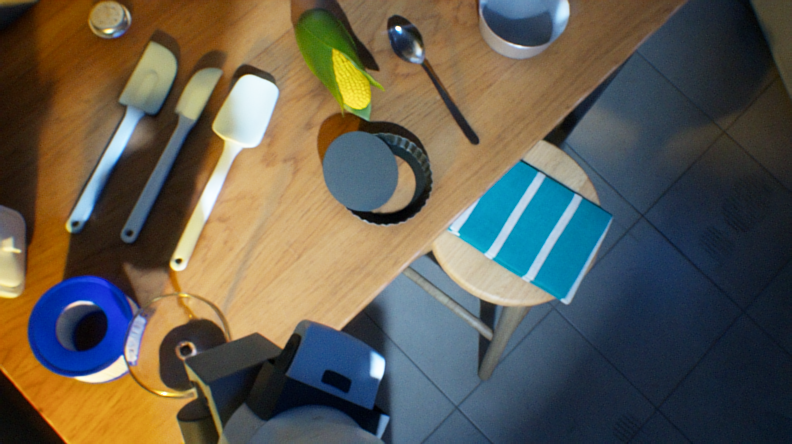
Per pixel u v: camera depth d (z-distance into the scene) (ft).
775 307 5.967
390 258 3.251
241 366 1.850
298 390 1.637
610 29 3.630
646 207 6.078
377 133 3.388
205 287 3.148
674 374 5.758
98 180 3.195
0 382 4.871
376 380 1.798
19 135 3.236
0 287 2.929
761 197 6.193
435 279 5.772
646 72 6.383
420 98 3.450
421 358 5.613
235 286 3.160
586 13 3.640
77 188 3.202
